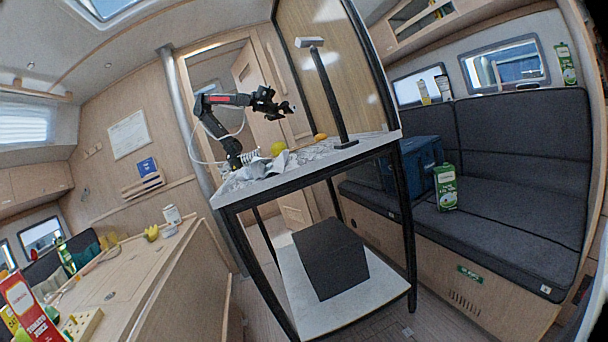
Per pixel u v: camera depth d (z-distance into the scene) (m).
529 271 0.260
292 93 1.576
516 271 0.308
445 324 0.588
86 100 1.166
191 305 0.558
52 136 0.846
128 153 1.343
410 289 0.715
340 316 0.702
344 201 1.687
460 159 0.978
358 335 0.762
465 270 0.554
